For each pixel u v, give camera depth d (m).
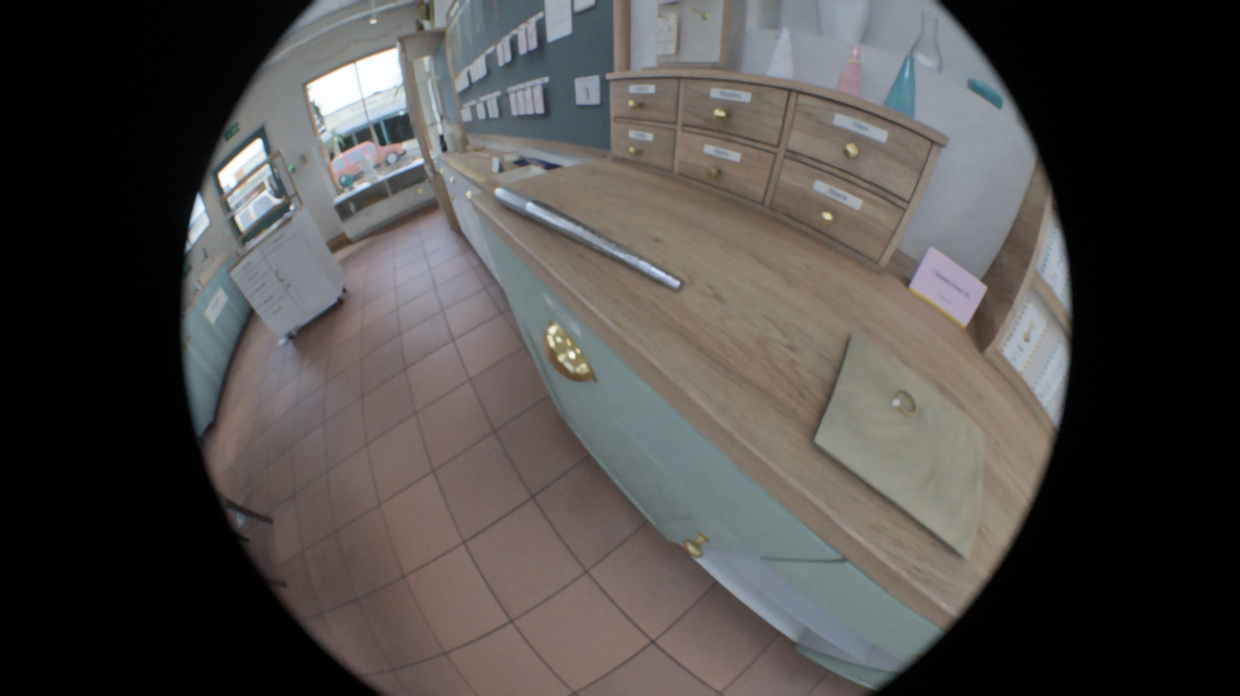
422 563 0.592
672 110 0.335
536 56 0.647
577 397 0.485
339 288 1.513
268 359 1.118
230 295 1.092
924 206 0.231
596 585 0.630
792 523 0.119
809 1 0.222
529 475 0.888
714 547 0.288
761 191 0.308
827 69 0.235
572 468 0.918
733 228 0.286
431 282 1.734
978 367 0.135
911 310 0.194
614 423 0.322
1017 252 0.103
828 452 0.110
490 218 0.322
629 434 0.296
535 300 0.325
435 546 0.651
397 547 0.607
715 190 0.363
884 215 0.201
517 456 0.937
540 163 0.924
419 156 2.795
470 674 0.326
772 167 0.280
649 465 0.300
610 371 0.229
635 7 0.367
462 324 1.432
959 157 0.152
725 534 0.222
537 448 0.965
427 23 1.357
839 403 0.125
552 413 1.074
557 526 0.765
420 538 0.658
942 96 0.126
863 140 0.180
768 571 0.369
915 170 0.151
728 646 0.452
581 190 0.370
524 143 0.998
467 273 1.793
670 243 0.257
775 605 0.481
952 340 0.163
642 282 0.213
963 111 0.111
